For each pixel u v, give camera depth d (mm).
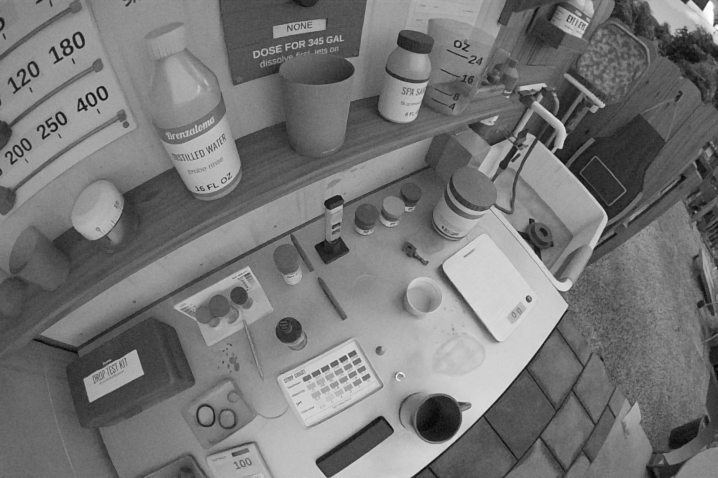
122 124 188
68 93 122
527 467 997
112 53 136
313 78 287
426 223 632
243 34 206
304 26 241
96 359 285
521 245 673
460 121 402
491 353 492
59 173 159
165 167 271
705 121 467
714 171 3053
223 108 202
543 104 986
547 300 571
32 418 147
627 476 870
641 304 1661
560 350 1385
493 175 1070
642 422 1090
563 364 1337
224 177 243
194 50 193
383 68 364
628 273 1801
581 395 1230
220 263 499
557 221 1028
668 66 518
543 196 1046
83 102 140
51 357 272
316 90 227
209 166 219
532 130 1197
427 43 265
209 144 202
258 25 207
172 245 234
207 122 186
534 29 471
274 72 265
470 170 543
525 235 1042
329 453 354
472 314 531
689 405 1118
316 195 532
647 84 644
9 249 140
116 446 269
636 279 1778
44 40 73
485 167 929
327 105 247
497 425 1131
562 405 1196
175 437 321
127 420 306
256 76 255
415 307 521
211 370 402
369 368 449
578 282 1665
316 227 585
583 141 1059
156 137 234
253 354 423
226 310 379
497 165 1004
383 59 349
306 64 268
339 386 425
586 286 1667
